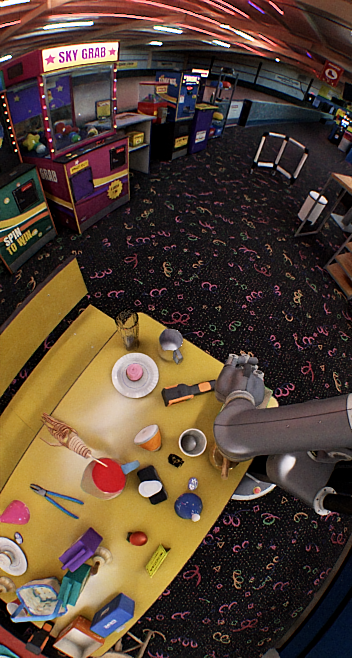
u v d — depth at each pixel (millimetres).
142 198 2350
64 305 1061
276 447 322
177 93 1669
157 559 664
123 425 847
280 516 1468
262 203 2643
